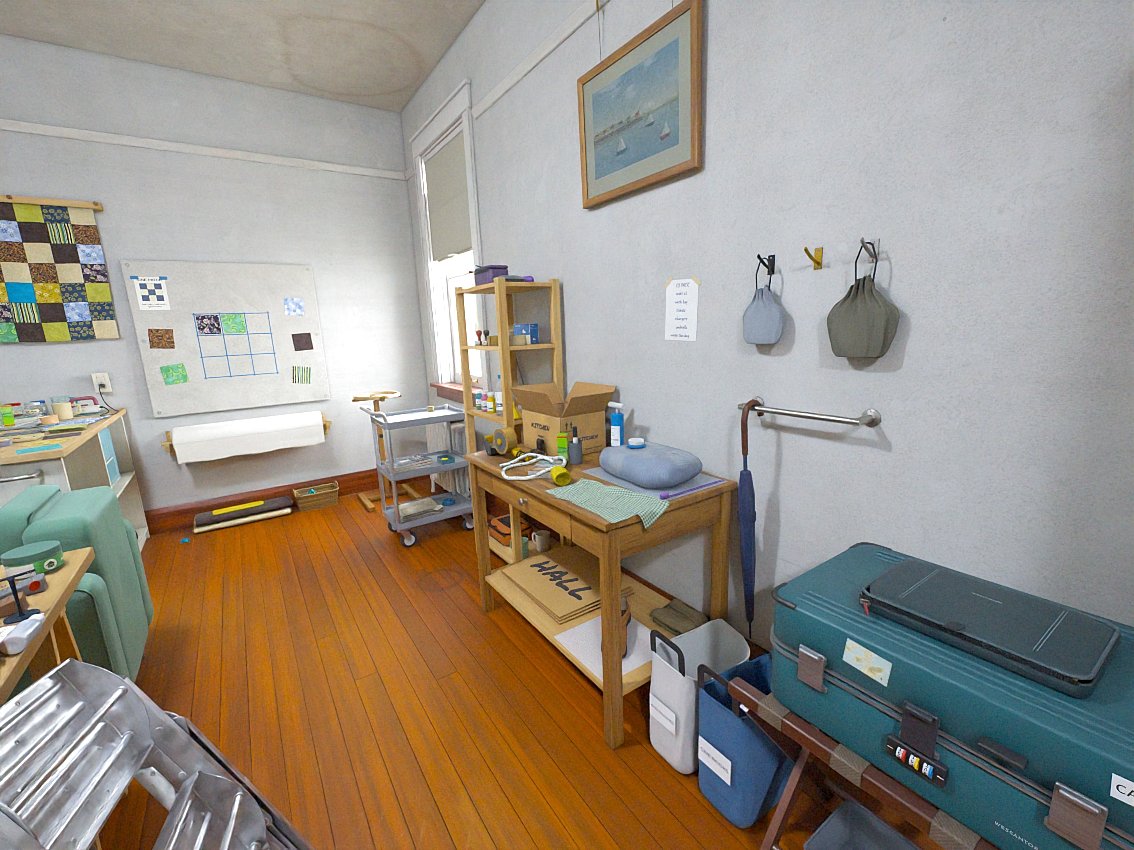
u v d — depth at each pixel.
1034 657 0.698
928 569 0.944
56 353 2.917
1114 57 0.849
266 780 1.434
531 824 1.277
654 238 1.794
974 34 0.993
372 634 2.107
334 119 3.526
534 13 2.188
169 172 3.076
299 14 2.558
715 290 1.606
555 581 2.082
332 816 1.319
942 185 1.073
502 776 1.416
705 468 1.755
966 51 1.007
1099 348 0.915
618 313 2.019
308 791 1.394
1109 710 0.645
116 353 3.065
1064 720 0.632
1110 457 0.924
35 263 2.794
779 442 1.495
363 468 4.003
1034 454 1.013
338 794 1.381
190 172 3.132
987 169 1.008
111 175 2.934
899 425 1.214
